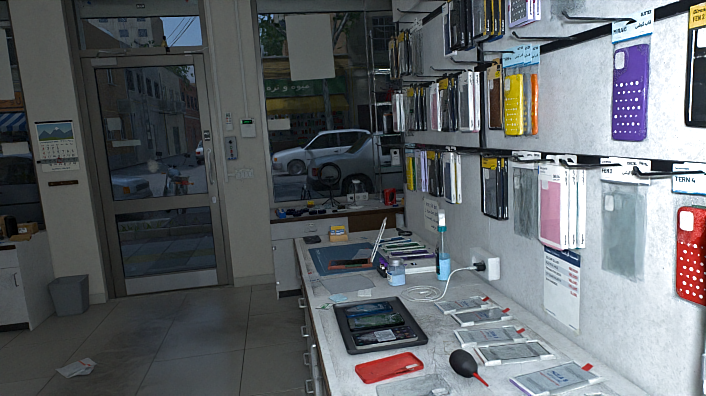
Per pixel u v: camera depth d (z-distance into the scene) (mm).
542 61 1205
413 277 1740
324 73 4502
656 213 887
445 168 1747
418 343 1194
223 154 4333
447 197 1753
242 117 4334
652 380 935
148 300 4319
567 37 1006
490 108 1395
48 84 4019
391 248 2100
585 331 1131
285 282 4082
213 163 4419
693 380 840
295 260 4071
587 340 1127
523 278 1400
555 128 1176
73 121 4092
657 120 866
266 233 4517
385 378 1052
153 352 3249
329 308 1494
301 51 4438
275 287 4445
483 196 1439
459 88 1561
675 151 833
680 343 860
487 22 1279
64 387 2857
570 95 1106
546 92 1200
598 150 1029
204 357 3125
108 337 3552
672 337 877
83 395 2748
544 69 1199
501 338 1208
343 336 1267
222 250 4543
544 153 1169
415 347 1195
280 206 4575
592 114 1037
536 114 1165
